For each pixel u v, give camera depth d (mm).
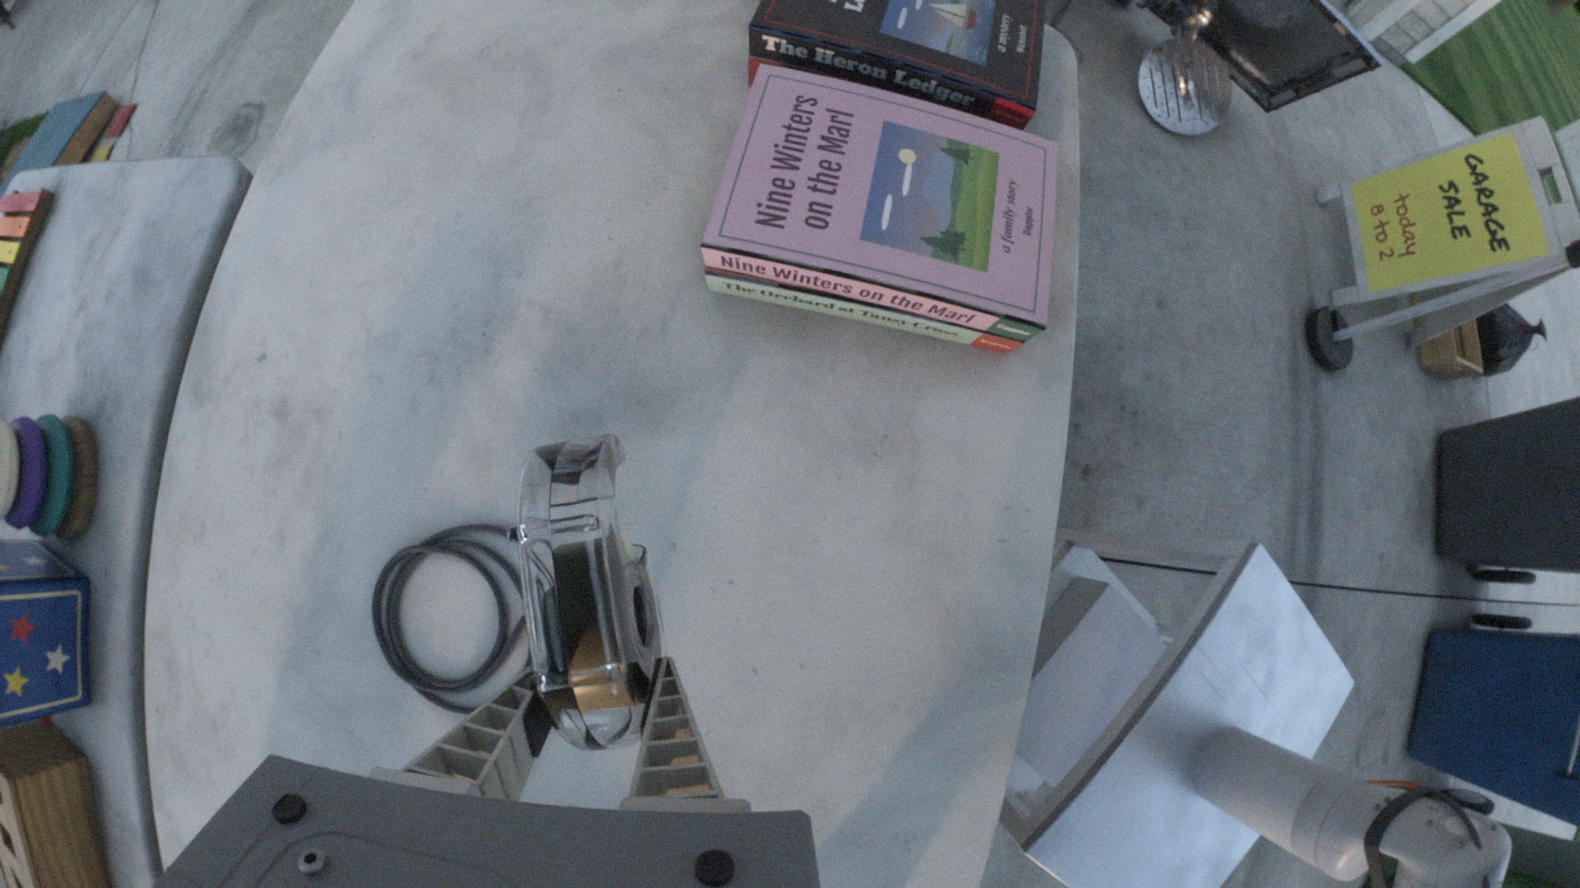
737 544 345
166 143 1026
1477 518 1106
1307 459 1237
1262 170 1372
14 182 290
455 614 319
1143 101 1316
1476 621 1207
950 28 353
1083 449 1164
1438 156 988
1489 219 858
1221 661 489
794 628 341
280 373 325
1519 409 1453
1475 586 1281
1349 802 295
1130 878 446
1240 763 420
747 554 345
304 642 300
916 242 322
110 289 308
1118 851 450
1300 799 337
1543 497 869
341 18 1143
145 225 321
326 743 291
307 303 334
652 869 67
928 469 364
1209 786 443
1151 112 1320
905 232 322
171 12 1086
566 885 62
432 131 364
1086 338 1204
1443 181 981
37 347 283
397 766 296
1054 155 344
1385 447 1286
